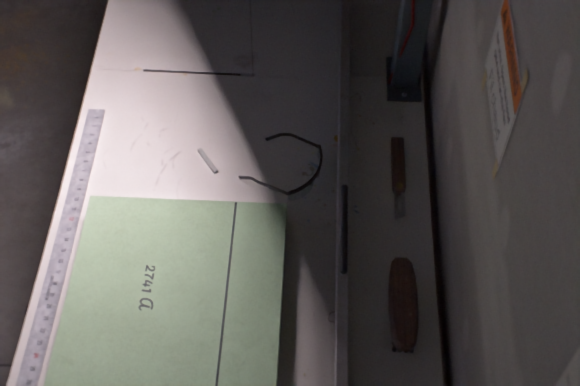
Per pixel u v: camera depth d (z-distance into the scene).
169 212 1.705
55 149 3.007
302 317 1.623
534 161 1.058
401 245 1.723
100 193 1.794
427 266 1.694
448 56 1.762
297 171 1.835
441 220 1.755
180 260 1.638
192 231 1.678
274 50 2.057
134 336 1.541
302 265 1.692
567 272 0.912
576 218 0.889
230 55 2.045
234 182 1.815
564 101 0.948
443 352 1.675
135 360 1.513
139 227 1.683
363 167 1.843
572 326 0.890
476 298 1.375
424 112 2.090
